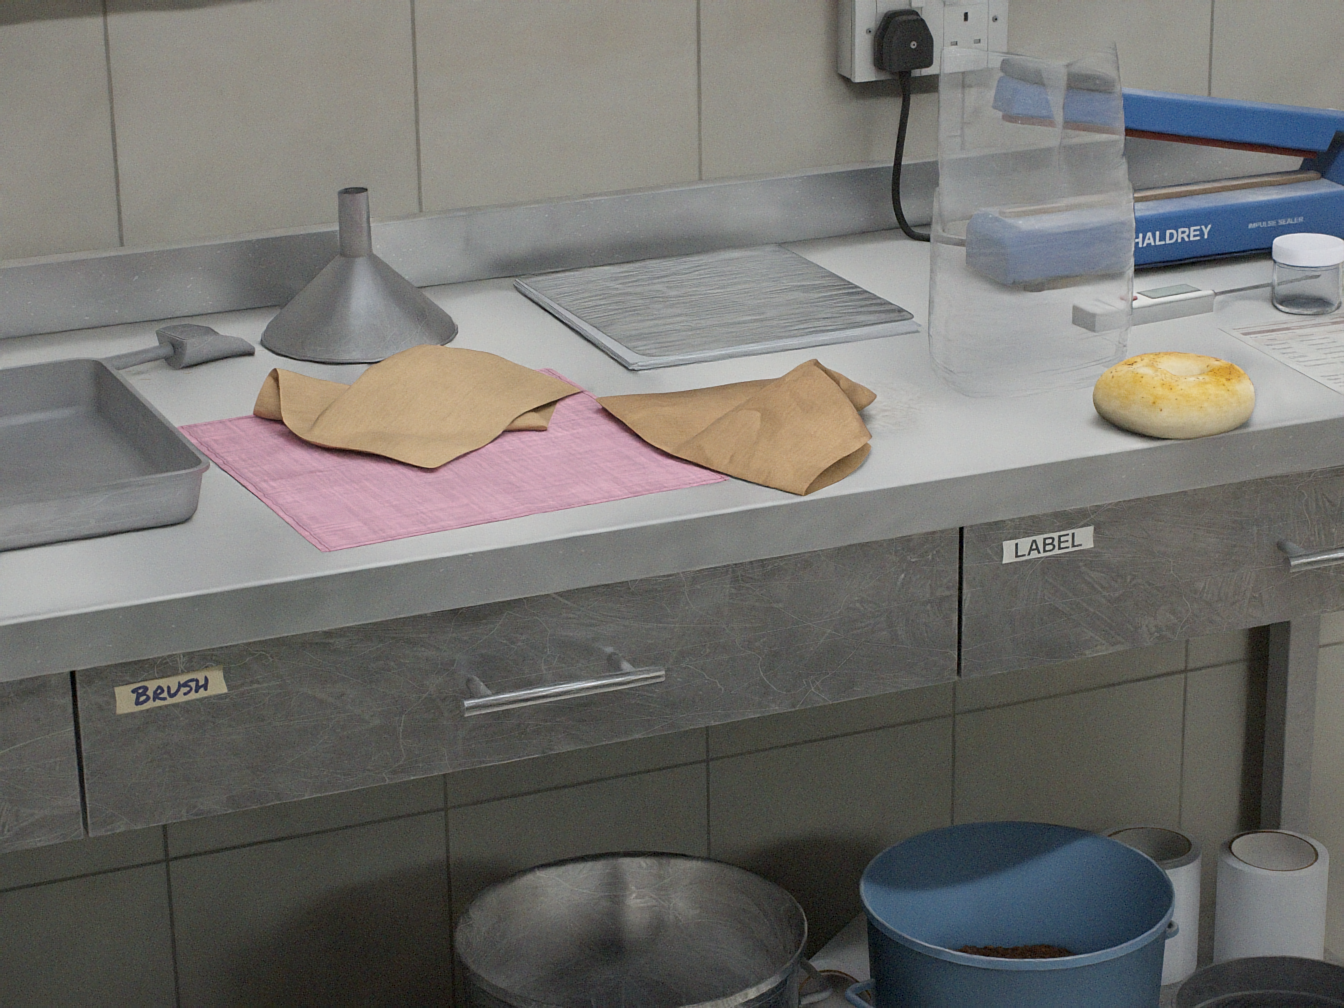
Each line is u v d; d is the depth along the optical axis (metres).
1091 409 2.330
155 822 2.081
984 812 3.071
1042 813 3.098
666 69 2.710
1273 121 2.684
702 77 2.725
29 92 2.507
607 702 2.184
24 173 2.525
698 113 2.734
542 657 2.154
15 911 2.712
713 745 2.930
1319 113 2.702
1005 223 2.618
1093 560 2.304
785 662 2.230
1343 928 3.290
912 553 2.243
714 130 2.744
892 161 2.800
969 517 2.215
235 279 2.594
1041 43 2.842
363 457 2.249
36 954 2.731
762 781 2.962
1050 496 2.236
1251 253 2.690
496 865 2.880
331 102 2.604
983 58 2.781
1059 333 2.511
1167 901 2.673
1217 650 3.120
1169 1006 2.982
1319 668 3.176
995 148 2.840
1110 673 3.079
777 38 2.741
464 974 2.530
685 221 2.734
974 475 2.206
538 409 2.341
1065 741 3.082
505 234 2.674
